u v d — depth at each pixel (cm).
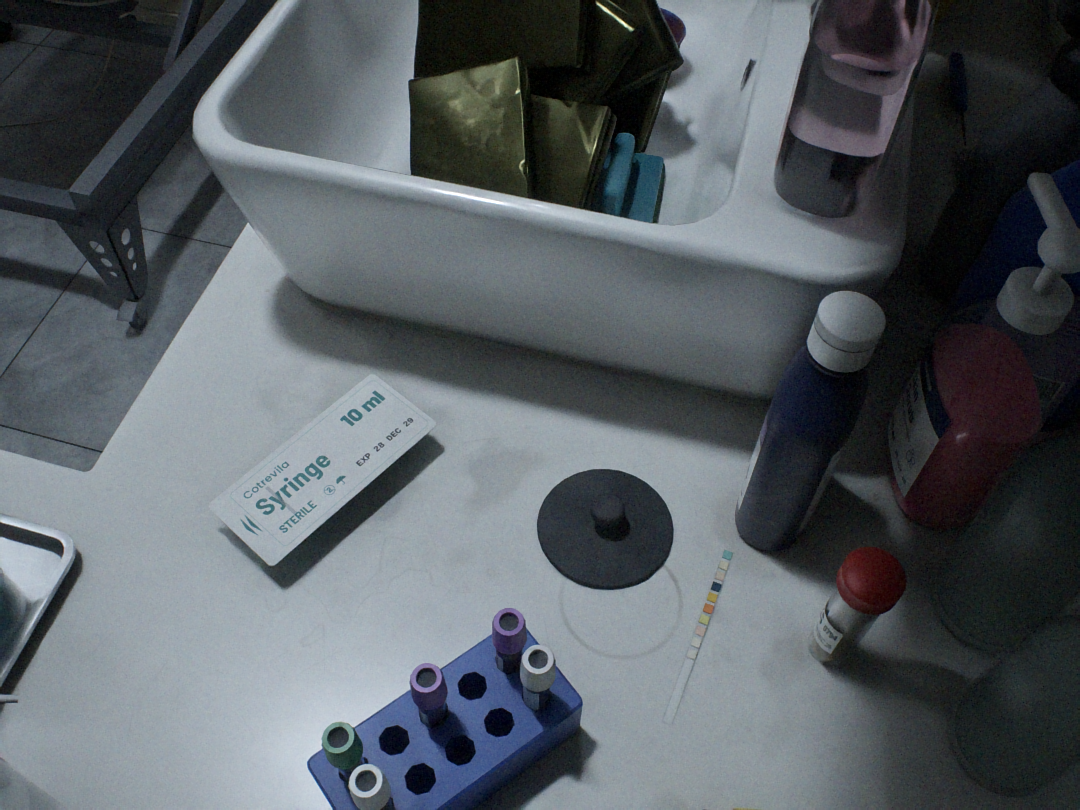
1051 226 45.4
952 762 50.4
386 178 53.2
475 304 61.0
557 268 55.0
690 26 81.9
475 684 50.0
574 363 65.0
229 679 52.0
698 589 55.9
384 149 72.6
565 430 62.0
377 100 73.9
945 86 84.3
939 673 53.2
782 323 54.0
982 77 85.3
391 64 75.7
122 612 54.0
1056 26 88.1
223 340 65.6
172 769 49.1
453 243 55.5
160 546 56.5
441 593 55.3
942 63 86.3
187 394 62.9
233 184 56.2
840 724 51.4
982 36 89.1
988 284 56.4
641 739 50.8
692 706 51.9
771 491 52.5
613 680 52.6
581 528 57.2
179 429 61.3
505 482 59.7
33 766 48.9
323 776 45.3
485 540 57.3
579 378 64.5
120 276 170.7
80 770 48.9
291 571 55.8
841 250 50.9
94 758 49.3
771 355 57.3
